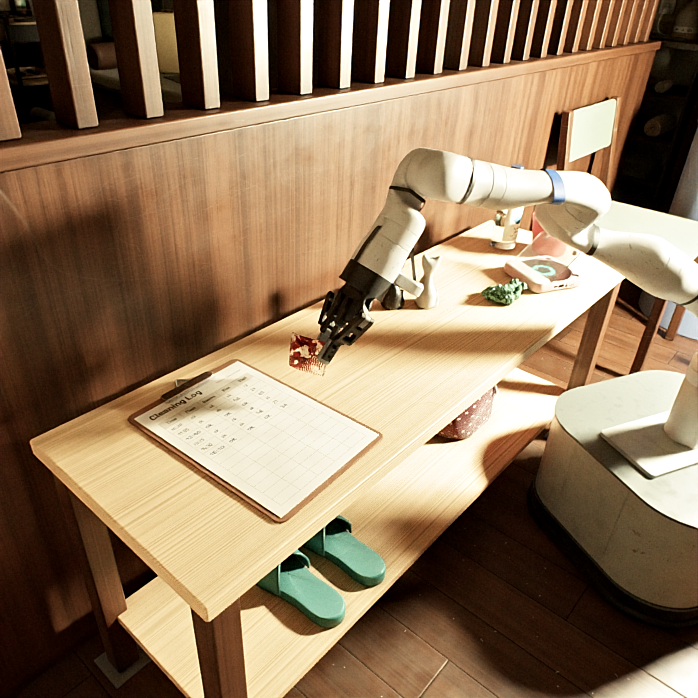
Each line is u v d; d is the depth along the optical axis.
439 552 1.420
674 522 1.144
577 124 1.899
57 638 1.133
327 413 0.940
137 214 0.917
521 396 1.682
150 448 0.865
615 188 2.596
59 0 0.740
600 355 2.182
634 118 2.436
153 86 0.873
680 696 1.156
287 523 0.759
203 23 0.894
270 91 1.114
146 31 0.835
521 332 1.182
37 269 0.834
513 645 1.231
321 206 1.224
